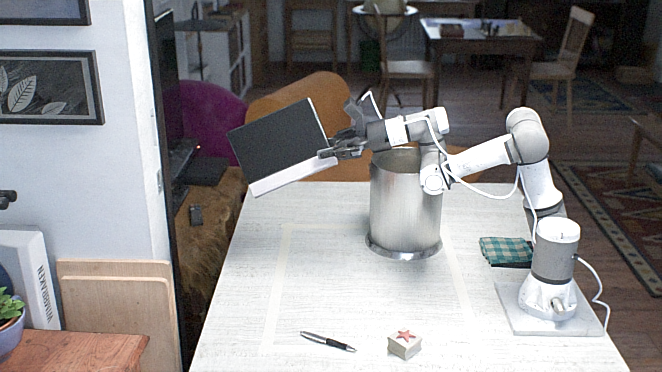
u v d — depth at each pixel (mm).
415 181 1639
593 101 5823
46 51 1434
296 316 1485
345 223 1913
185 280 2240
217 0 5379
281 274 1650
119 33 1436
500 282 1593
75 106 1491
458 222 1924
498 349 1381
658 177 3796
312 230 1871
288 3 6480
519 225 1909
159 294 1655
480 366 1330
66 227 1631
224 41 4908
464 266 1693
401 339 1354
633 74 6383
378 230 1734
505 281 1628
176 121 2979
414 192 1651
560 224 1427
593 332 1419
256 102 3101
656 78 6537
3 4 1403
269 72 6737
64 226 1630
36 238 1453
